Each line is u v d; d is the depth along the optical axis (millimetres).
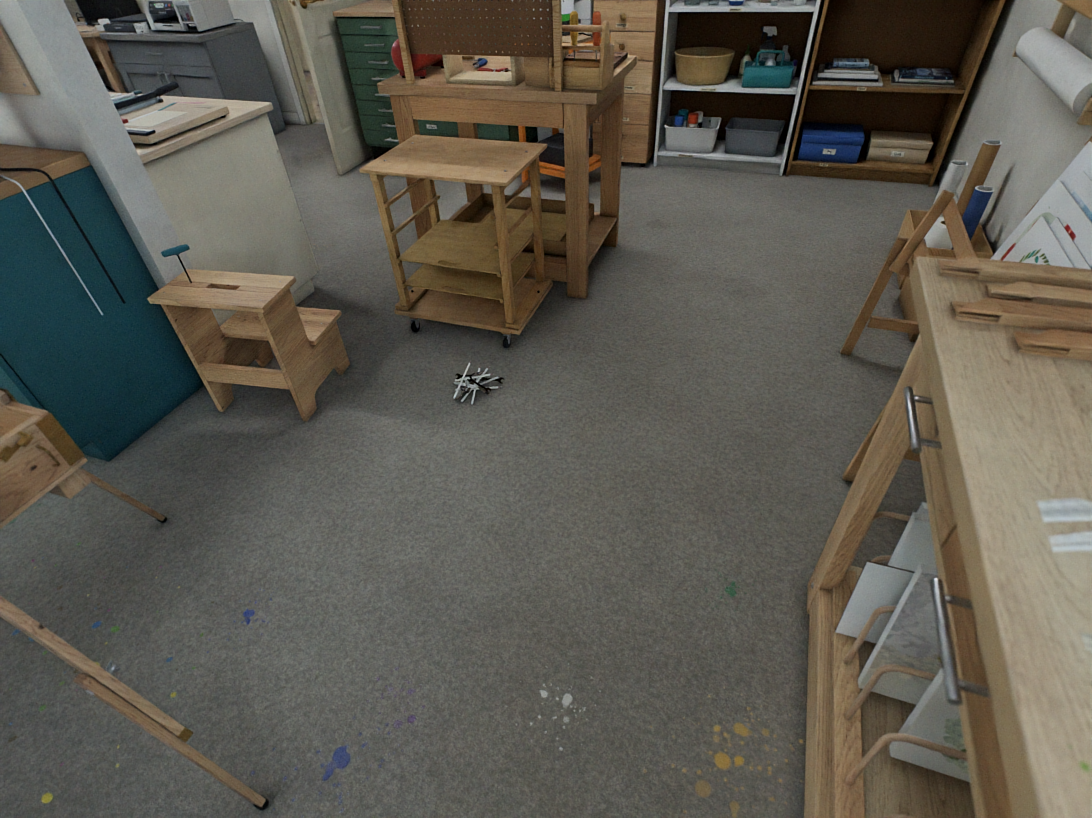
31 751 1319
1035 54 2084
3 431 944
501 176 1971
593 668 1401
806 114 3700
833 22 3374
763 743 1265
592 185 3684
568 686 1372
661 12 3411
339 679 1408
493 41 2127
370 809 1205
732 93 3762
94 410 1924
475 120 2313
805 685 1352
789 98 3676
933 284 918
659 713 1319
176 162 2046
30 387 1736
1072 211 1554
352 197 3703
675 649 1428
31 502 869
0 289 1622
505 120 2273
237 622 1532
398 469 1918
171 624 1537
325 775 1255
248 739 1316
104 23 4358
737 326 2450
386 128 3931
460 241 2385
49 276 1727
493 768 1251
